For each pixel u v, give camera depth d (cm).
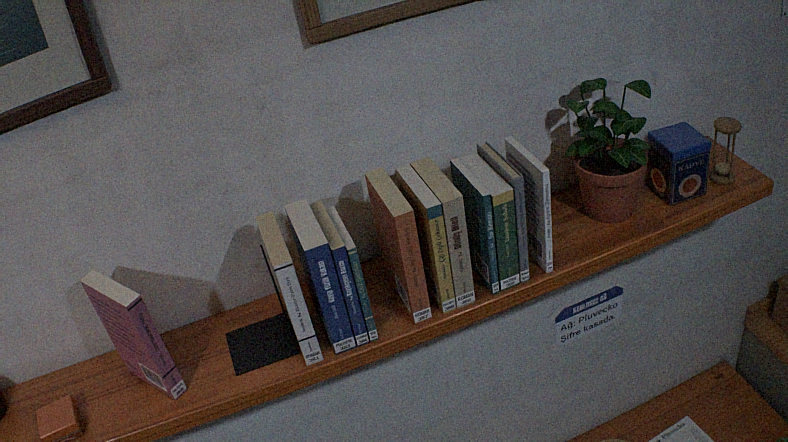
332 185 119.9
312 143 114.4
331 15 103.3
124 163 103.9
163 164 106.5
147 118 101.8
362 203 123.9
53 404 105.2
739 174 133.6
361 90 112.8
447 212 105.0
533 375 166.6
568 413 181.1
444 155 125.0
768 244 178.6
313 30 102.2
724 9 131.4
